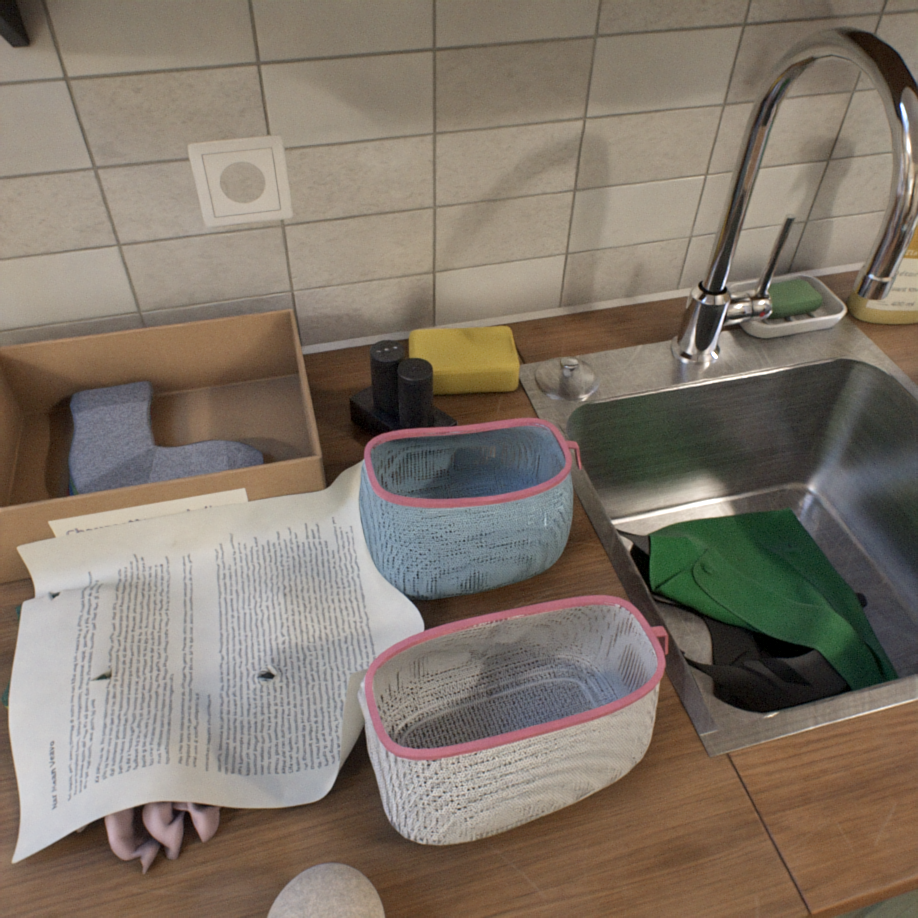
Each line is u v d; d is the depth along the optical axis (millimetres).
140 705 565
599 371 867
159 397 822
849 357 892
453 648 564
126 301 788
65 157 682
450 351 825
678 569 894
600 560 692
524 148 789
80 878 509
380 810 542
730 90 805
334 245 807
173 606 646
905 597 892
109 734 542
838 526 970
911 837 536
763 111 697
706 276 825
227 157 717
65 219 718
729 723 588
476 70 723
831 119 860
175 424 794
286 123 711
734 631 862
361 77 701
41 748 546
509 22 702
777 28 772
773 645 853
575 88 760
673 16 737
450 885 510
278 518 689
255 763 554
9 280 743
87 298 775
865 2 778
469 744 457
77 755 536
